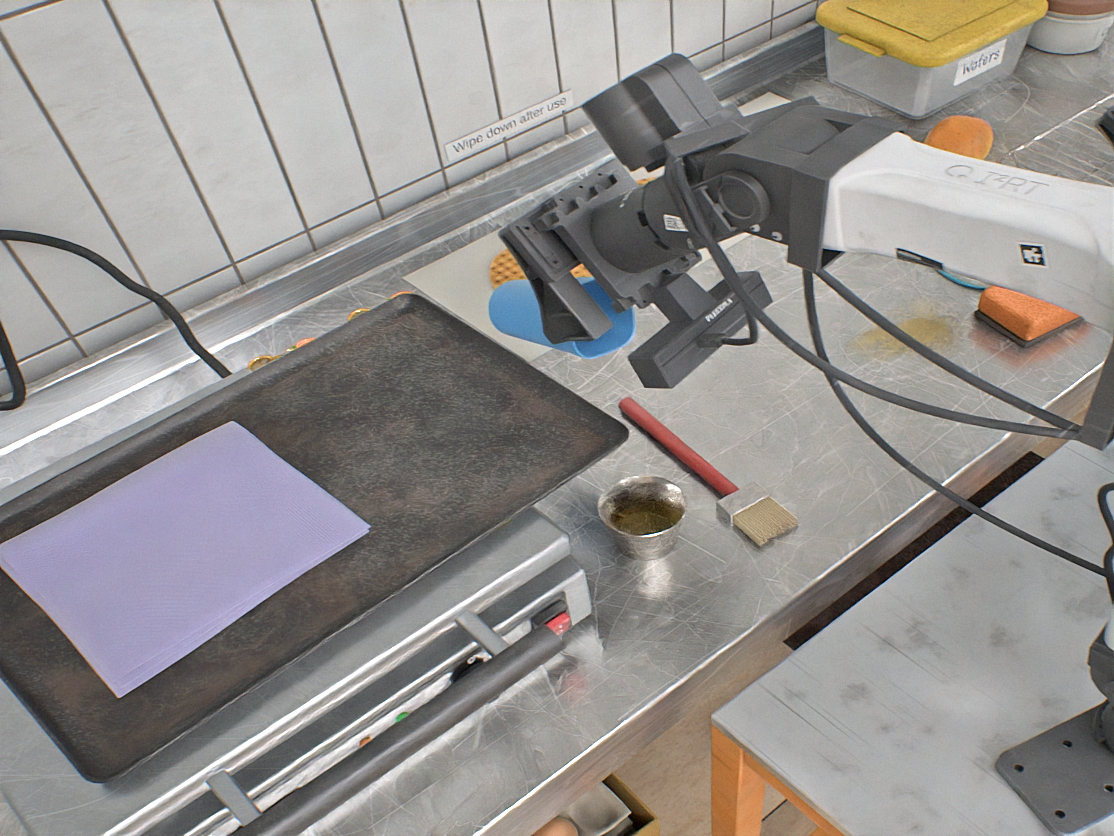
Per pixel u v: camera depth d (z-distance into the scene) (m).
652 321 1.084
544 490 0.769
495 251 1.165
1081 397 1.075
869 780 0.775
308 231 1.095
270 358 1.053
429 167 1.143
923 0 1.292
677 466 0.958
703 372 1.035
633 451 0.971
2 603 0.722
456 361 0.863
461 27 1.060
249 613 0.711
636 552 0.875
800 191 0.580
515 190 1.208
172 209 0.982
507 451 0.798
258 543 0.743
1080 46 1.386
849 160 0.571
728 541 0.903
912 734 0.797
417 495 0.773
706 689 0.888
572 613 0.822
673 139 0.623
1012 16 1.265
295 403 0.837
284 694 0.675
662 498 0.896
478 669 0.688
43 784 0.641
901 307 1.087
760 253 1.150
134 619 0.705
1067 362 1.029
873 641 0.849
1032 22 1.283
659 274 0.774
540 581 0.788
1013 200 0.527
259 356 1.060
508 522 0.759
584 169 1.256
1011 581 0.882
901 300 1.094
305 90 0.993
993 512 0.929
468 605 0.721
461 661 0.753
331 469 0.792
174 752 0.652
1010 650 0.841
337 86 1.012
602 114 0.655
